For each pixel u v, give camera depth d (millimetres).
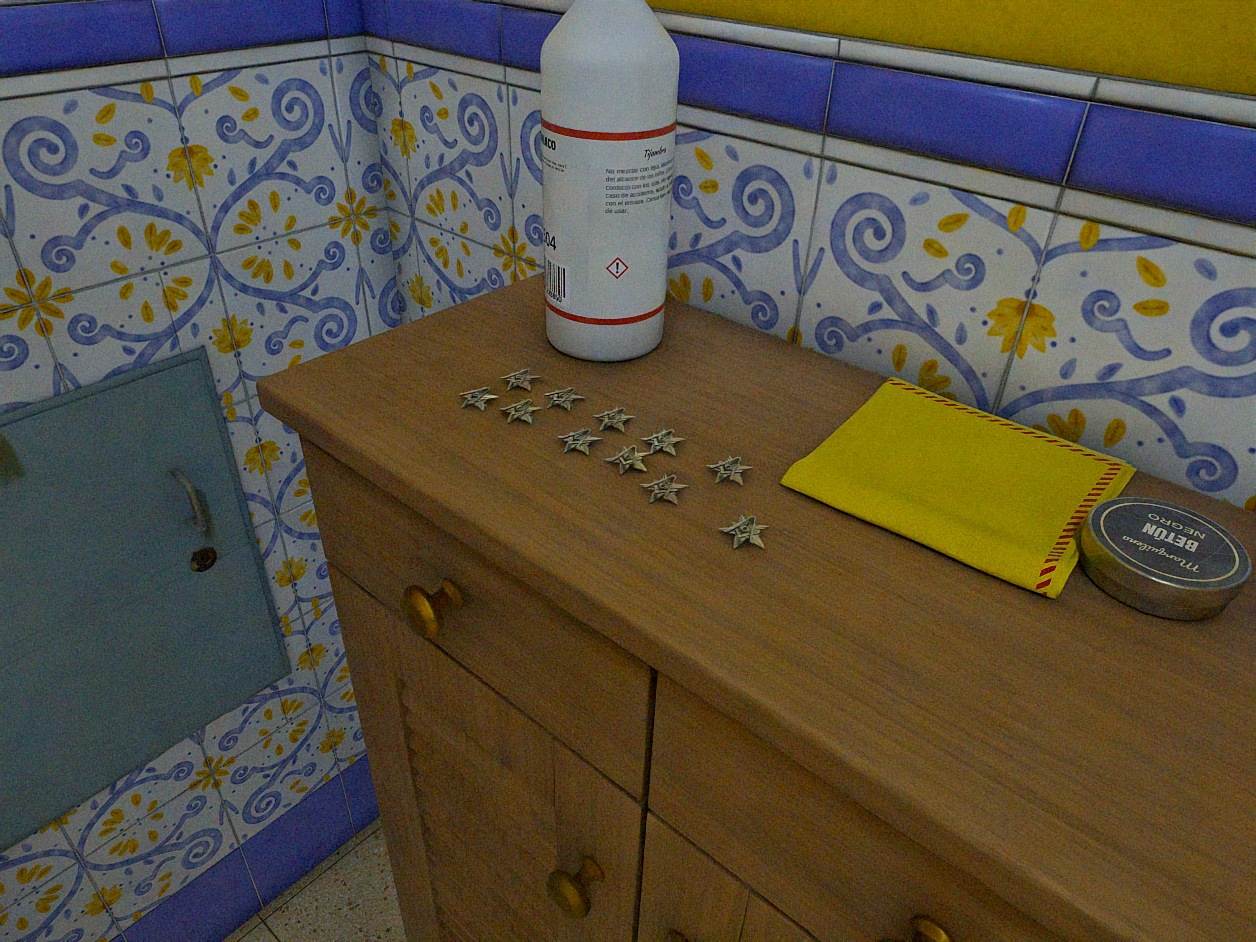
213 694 989
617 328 586
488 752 630
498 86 736
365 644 677
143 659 902
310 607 1059
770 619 403
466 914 805
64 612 817
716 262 662
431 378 579
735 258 649
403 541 557
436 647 594
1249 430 473
